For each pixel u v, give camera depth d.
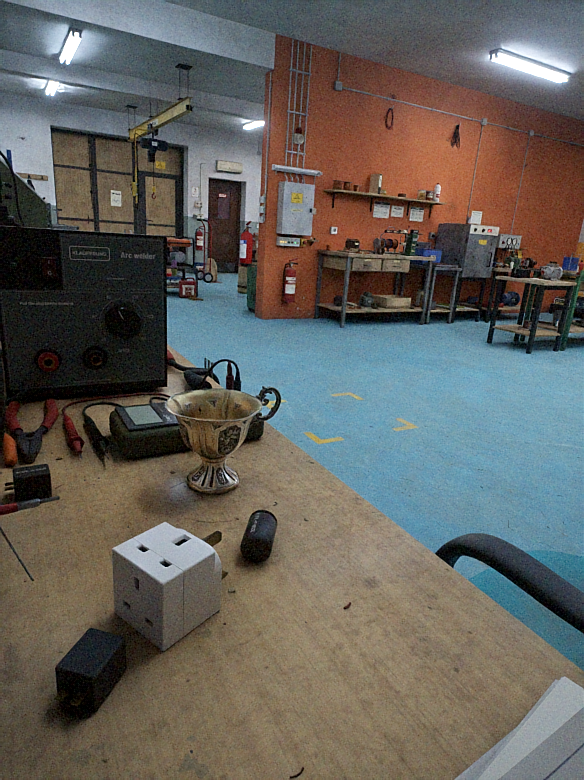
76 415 0.664
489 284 7.943
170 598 0.301
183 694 0.282
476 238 6.637
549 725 0.260
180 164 10.899
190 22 4.853
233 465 0.556
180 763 0.246
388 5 4.452
